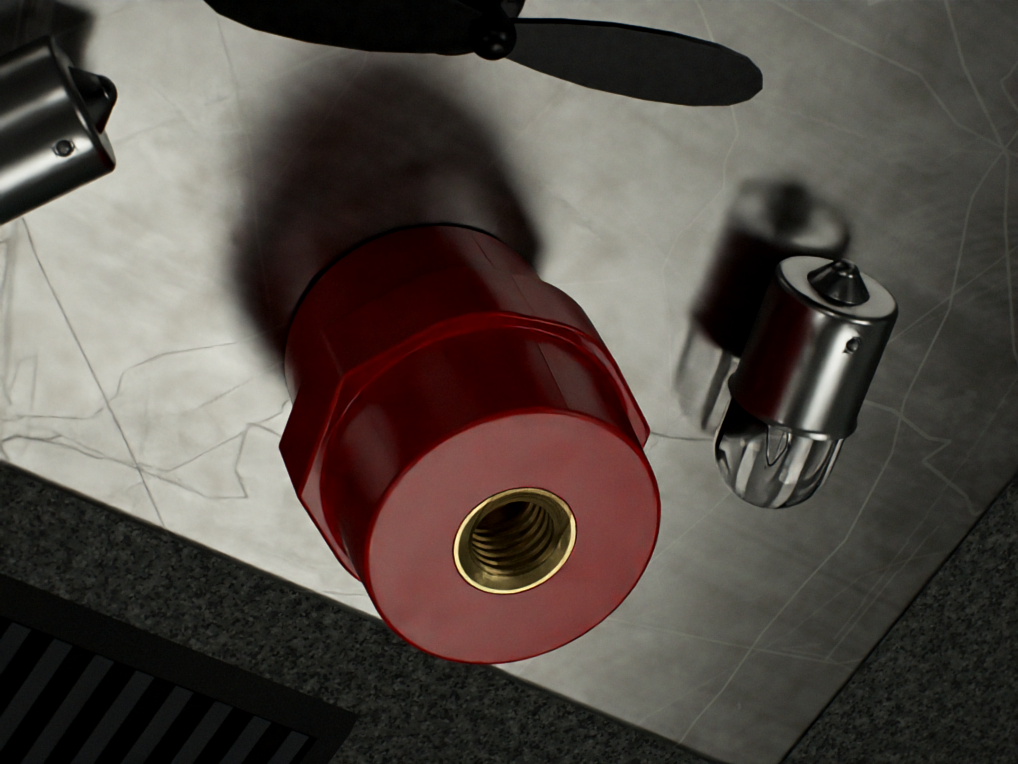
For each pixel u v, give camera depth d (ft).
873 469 1.080
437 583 0.877
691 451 1.047
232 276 0.945
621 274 0.993
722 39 0.952
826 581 1.105
